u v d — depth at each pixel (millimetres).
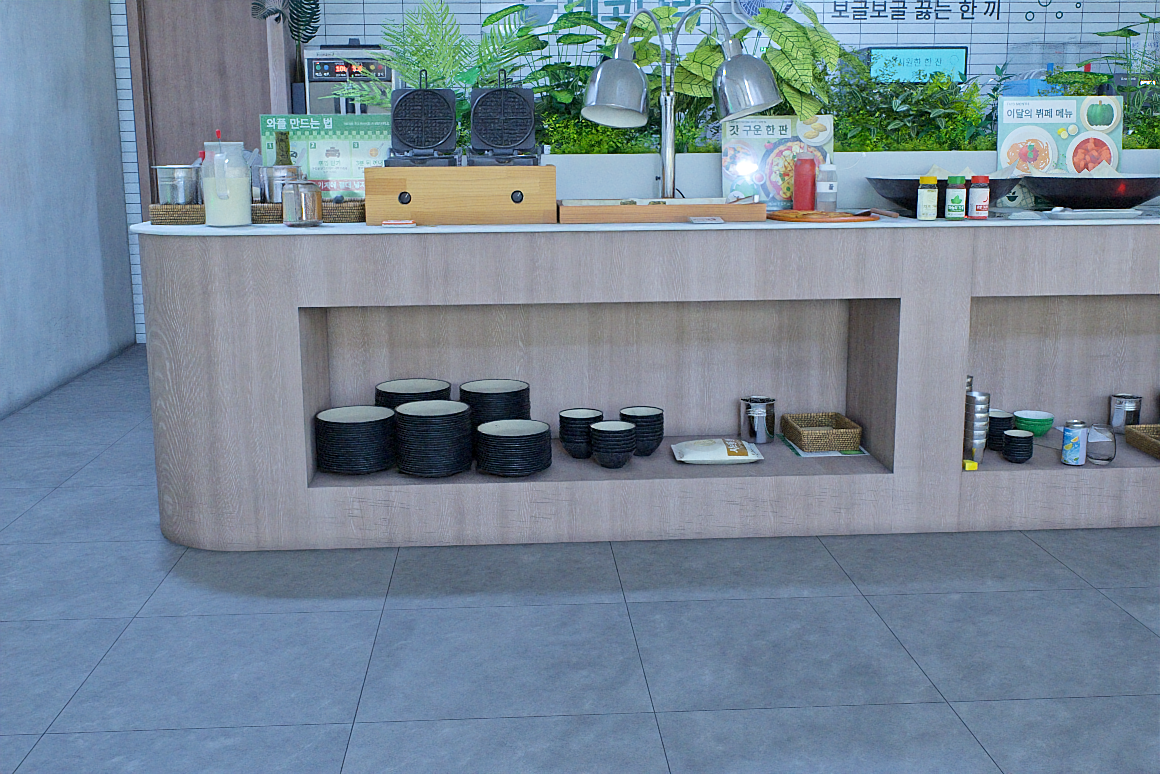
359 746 2351
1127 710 2473
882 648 2782
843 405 4046
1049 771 2238
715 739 2367
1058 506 3605
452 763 2284
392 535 3498
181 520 3520
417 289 3368
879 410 3678
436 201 3442
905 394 3511
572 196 4010
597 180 4005
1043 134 4065
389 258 3348
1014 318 4024
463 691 2582
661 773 2242
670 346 3972
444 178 3431
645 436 3722
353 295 3361
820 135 3967
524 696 2556
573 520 3522
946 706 2497
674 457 3754
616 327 3950
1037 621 2930
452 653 2774
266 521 3468
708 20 6950
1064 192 3722
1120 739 2354
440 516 3496
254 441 3422
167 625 2948
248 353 3374
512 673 2667
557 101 3990
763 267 3415
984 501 3587
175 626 2941
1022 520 3606
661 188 3916
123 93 6833
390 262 3350
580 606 3047
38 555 3456
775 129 3957
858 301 3876
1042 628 2888
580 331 3945
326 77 6346
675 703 2519
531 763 2281
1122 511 3620
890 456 3580
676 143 4050
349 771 2258
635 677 2642
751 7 6690
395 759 2300
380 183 3423
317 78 6346
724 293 3423
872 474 3551
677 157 4006
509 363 3951
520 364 3954
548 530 3523
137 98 6838
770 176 3962
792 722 2433
